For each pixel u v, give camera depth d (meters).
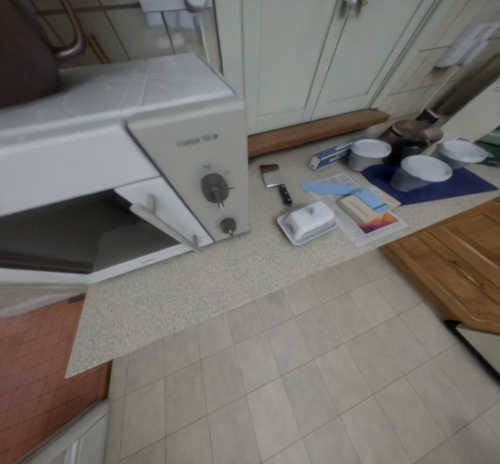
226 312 1.028
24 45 0.106
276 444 0.707
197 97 0.112
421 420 0.724
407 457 0.668
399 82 0.504
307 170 0.485
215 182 0.144
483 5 0.388
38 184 0.105
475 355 0.840
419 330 0.919
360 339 0.909
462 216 0.696
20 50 0.105
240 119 0.115
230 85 0.124
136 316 0.272
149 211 0.128
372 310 0.990
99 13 0.217
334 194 0.418
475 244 0.687
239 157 0.147
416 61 0.459
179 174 0.139
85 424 0.690
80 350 0.248
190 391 0.821
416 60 0.456
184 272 0.314
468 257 0.720
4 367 0.921
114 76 0.166
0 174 0.092
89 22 0.220
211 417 0.764
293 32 0.316
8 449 0.739
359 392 0.787
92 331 0.262
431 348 0.870
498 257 0.637
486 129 0.452
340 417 0.743
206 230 0.283
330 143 0.571
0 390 0.863
